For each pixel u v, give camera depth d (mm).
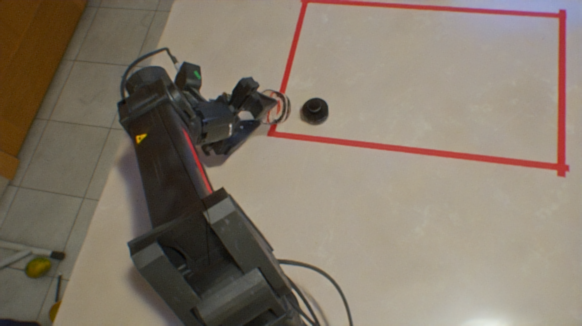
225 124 617
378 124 787
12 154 1722
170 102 475
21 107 1735
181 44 930
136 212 796
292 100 834
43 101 1845
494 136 744
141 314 723
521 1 838
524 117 749
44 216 1632
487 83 784
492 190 710
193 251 347
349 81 830
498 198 704
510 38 811
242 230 328
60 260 1554
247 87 600
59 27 1871
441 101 784
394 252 697
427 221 708
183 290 330
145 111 470
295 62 866
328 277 506
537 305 637
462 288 661
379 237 710
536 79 772
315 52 868
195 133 581
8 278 1559
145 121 456
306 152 788
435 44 832
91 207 1616
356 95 816
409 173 743
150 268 318
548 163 712
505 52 802
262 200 766
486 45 813
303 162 782
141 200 804
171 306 331
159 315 718
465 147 745
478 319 642
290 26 903
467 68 801
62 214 1624
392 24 865
